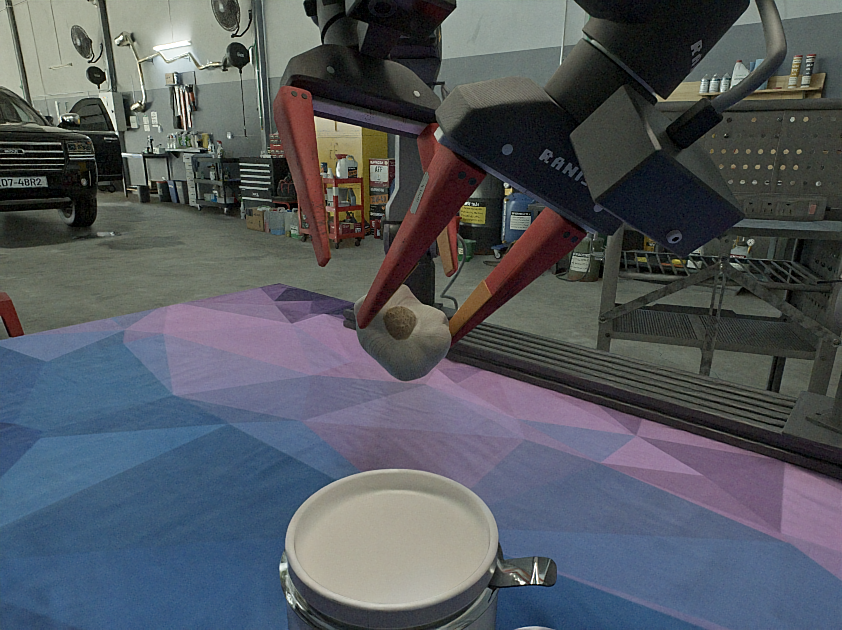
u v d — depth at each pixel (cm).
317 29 753.1
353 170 598.6
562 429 61.9
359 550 22.6
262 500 49.0
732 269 167.0
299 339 89.2
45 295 412.5
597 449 57.9
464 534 23.6
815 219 153.4
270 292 117.2
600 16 25.8
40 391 69.8
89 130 808.6
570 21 533.9
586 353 76.2
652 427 62.7
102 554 42.5
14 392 69.5
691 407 60.9
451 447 57.9
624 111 23.2
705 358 177.0
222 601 38.3
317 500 24.7
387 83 43.8
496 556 21.6
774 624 37.2
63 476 52.3
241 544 43.6
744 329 195.3
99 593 38.9
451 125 27.8
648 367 71.6
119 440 58.6
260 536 44.5
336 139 706.9
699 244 25.6
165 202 1051.0
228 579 40.2
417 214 31.5
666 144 22.1
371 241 662.7
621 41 26.3
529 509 48.2
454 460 55.5
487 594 21.1
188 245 619.5
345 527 23.9
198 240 652.0
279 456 55.8
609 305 181.7
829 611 38.4
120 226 748.2
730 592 39.7
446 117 28.5
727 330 194.0
